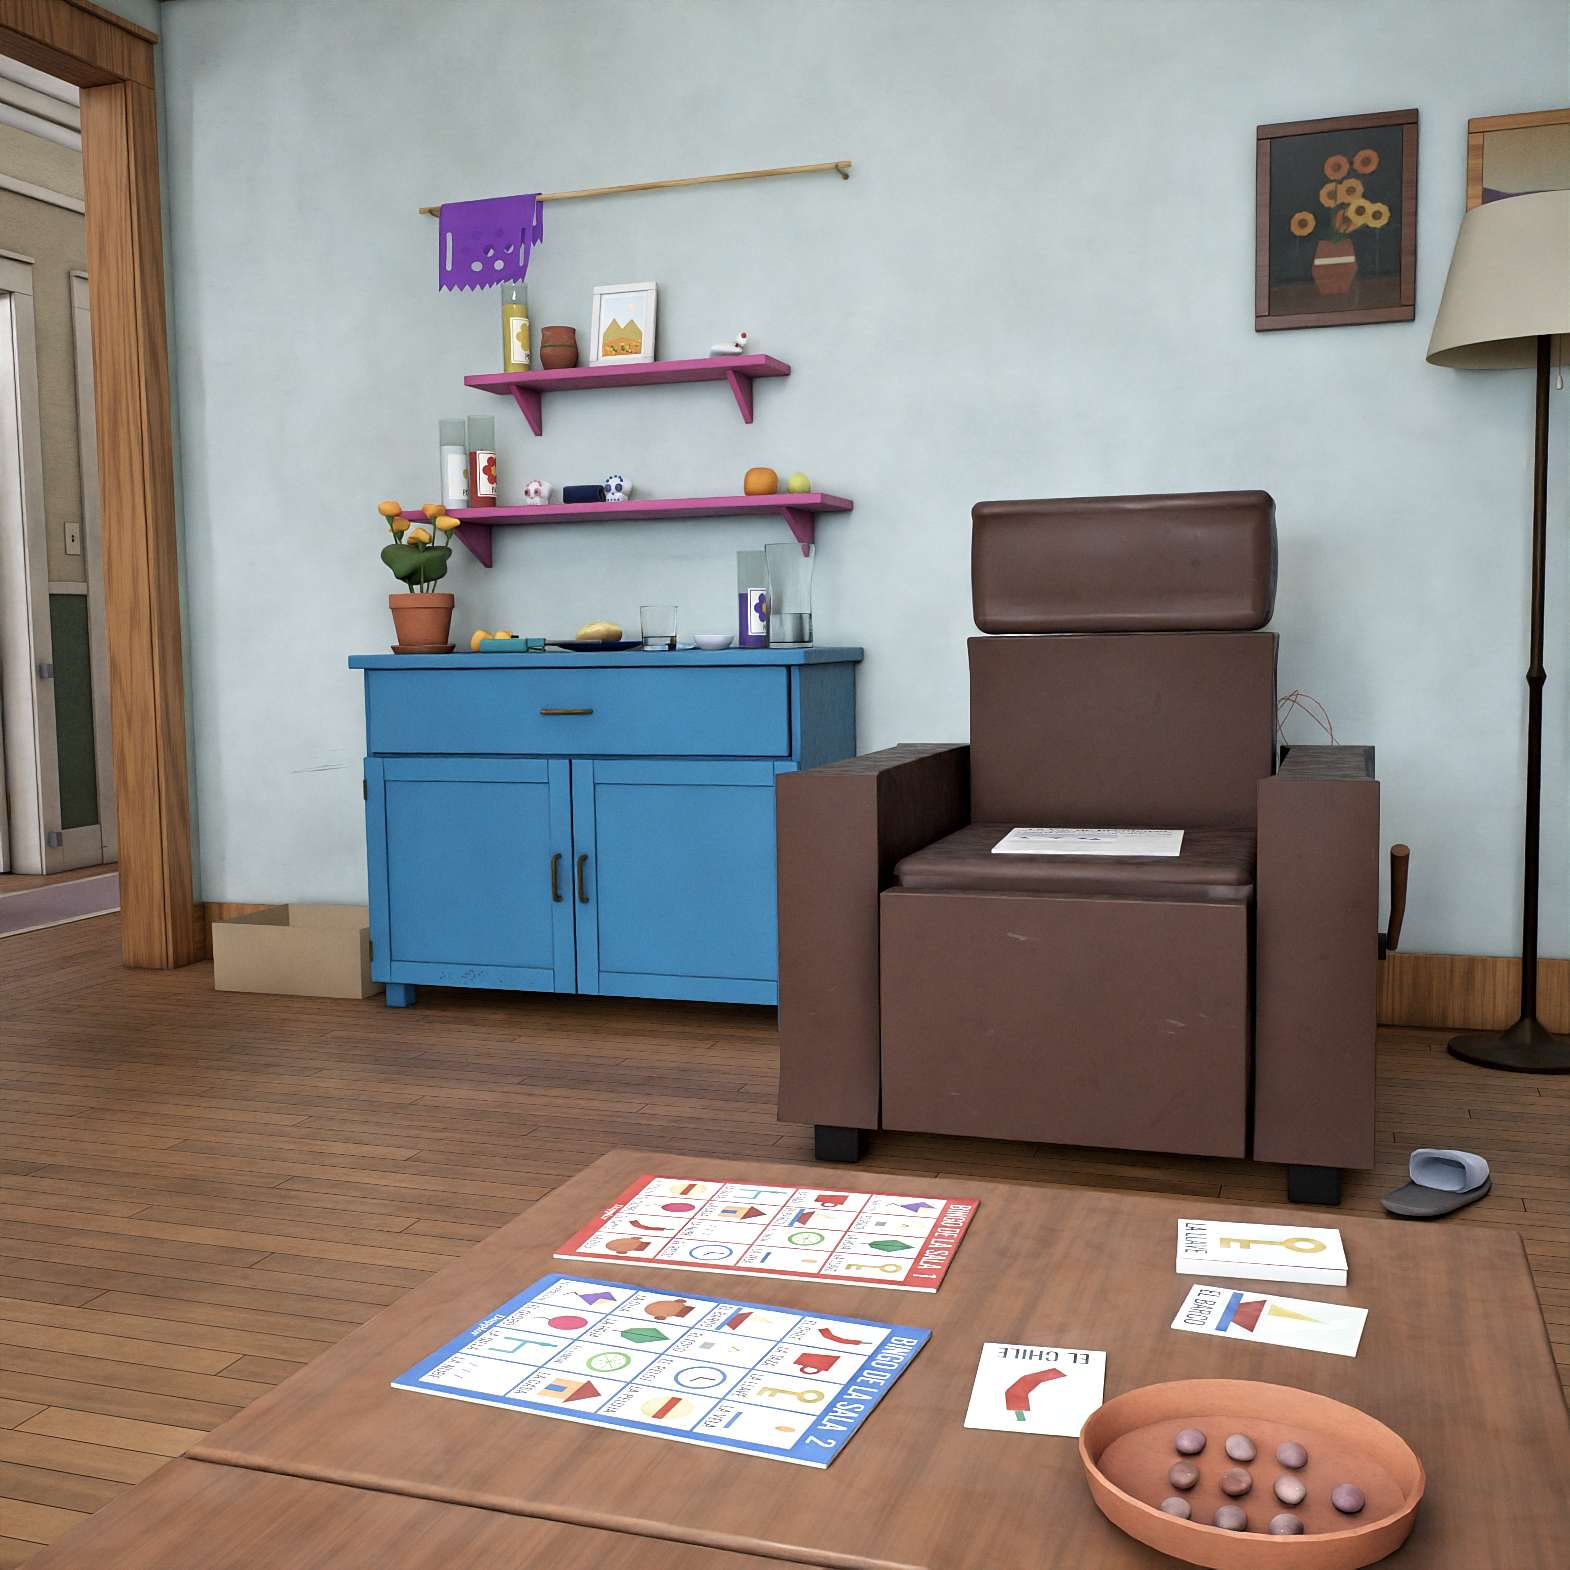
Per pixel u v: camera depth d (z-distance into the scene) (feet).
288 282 13.487
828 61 11.925
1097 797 9.763
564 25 12.540
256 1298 6.866
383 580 13.448
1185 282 11.280
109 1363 6.266
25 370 19.343
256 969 12.868
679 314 12.449
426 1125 9.282
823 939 8.275
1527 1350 2.734
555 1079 10.208
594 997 12.524
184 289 13.807
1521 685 10.834
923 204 11.798
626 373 12.032
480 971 11.912
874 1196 3.509
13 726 19.691
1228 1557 2.065
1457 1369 2.668
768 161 12.129
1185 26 11.137
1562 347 10.539
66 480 20.057
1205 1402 2.465
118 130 13.298
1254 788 9.507
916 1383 2.650
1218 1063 7.675
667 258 12.441
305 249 13.411
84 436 20.252
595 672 11.421
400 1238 7.530
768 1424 2.502
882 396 12.012
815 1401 2.575
